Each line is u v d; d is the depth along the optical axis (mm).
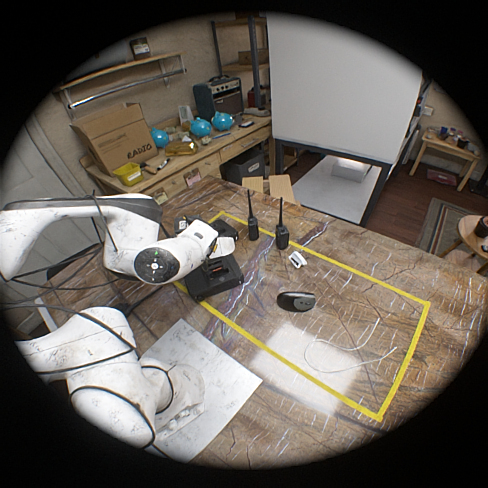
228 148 1438
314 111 1229
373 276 747
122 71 1179
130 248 391
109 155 1078
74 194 1343
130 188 1050
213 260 786
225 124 1399
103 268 880
